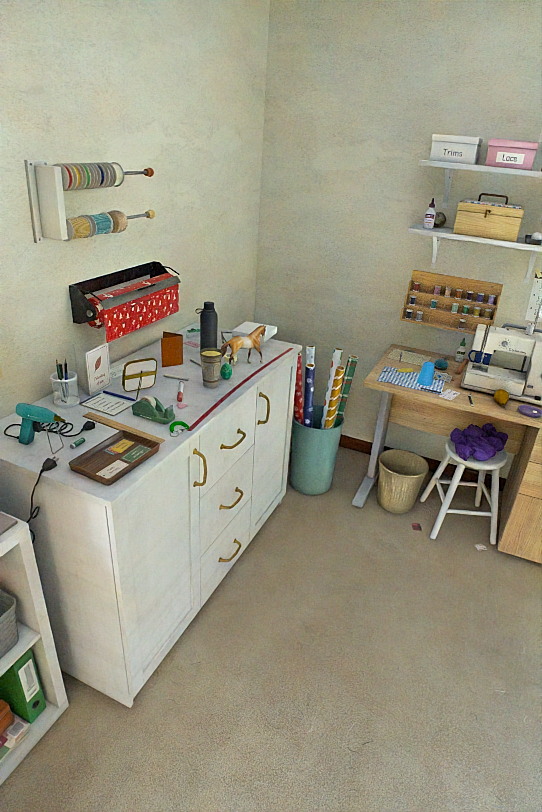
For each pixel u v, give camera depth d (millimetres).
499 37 2160
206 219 2453
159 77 1907
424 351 2817
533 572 2404
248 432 2042
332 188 2717
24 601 1448
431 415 2801
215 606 2127
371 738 1673
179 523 1700
